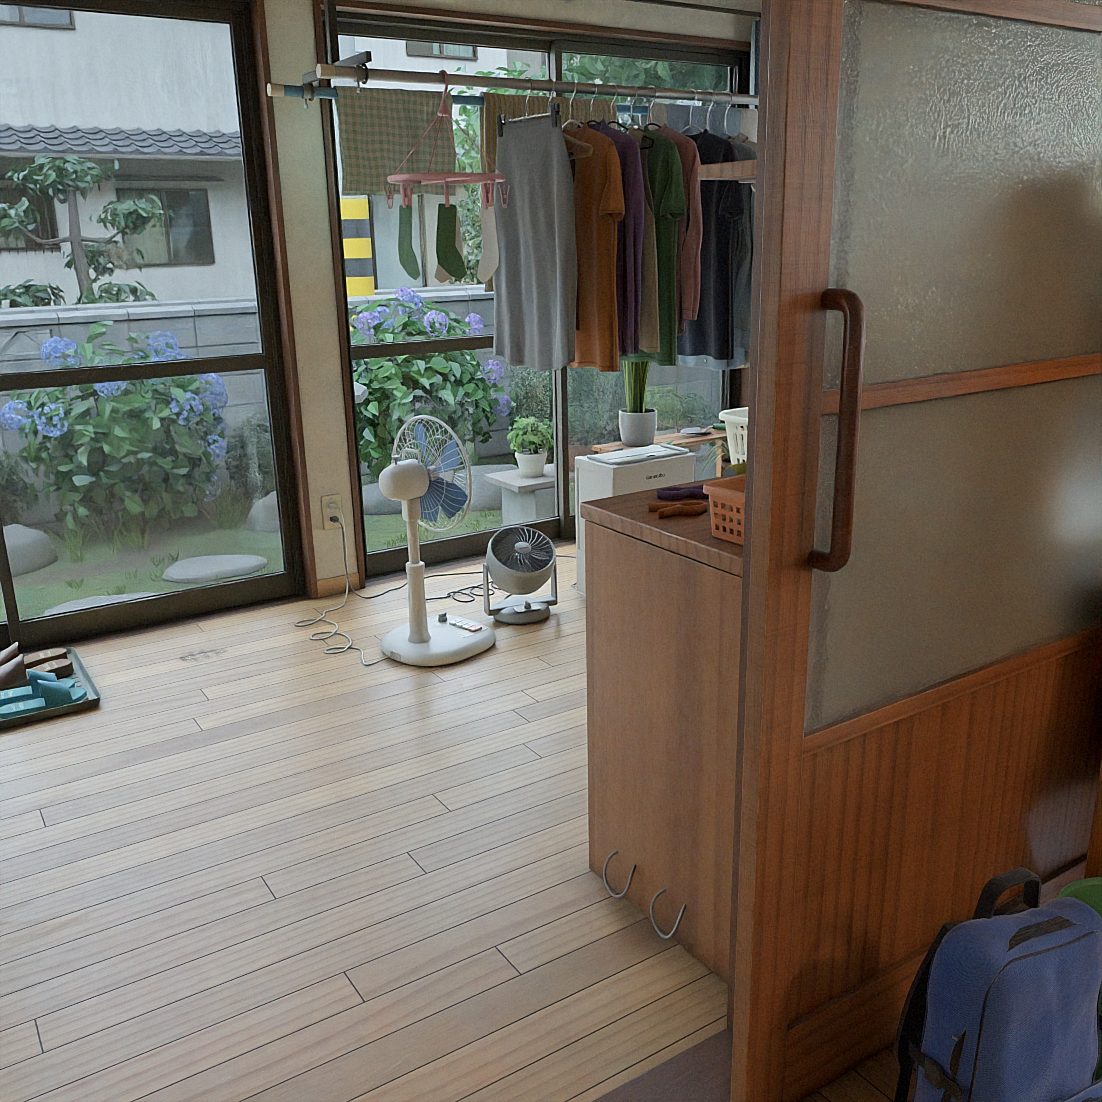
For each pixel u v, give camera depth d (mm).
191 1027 1675
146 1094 1545
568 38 3757
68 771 2496
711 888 1736
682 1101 1509
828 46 1065
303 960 1826
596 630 1894
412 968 1801
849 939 1490
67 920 1946
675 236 3130
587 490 3428
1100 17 1298
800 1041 1465
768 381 1145
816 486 1211
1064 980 1264
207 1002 1729
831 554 1199
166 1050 1628
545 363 3162
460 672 3016
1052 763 1692
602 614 1868
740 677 1469
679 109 3717
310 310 3415
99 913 1965
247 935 1895
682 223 3174
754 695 1259
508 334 3271
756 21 4043
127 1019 1695
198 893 2019
